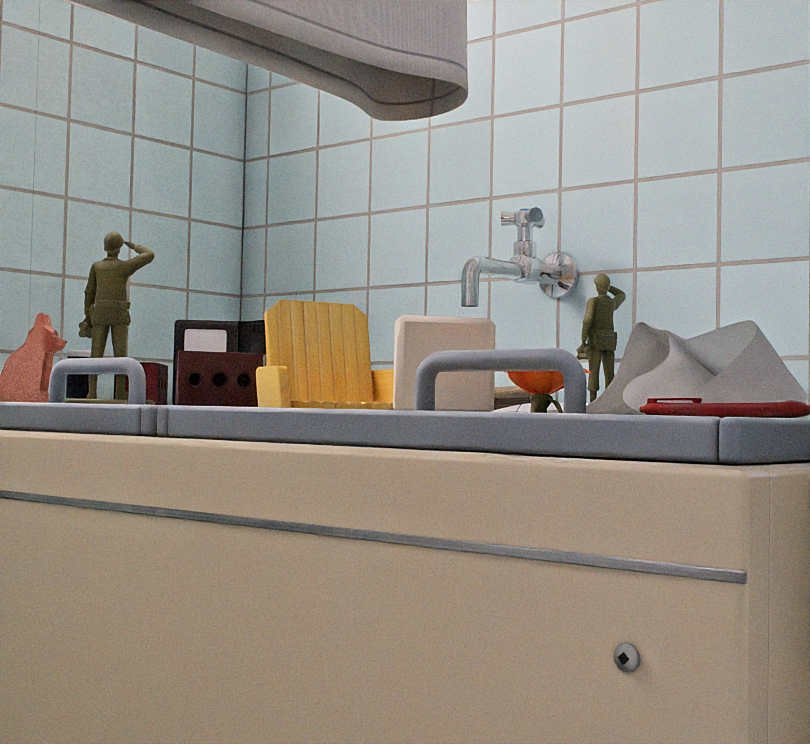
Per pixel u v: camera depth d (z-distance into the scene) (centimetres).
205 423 65.9
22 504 76.8
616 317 132.6
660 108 130.3
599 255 134.4
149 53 160.8
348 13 89.3
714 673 45.6
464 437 54.2
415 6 93.9
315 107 165.0
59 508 74.1
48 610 74.4
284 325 96.5
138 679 68.3
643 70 131.9
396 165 154.8
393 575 56.3
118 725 69.3
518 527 51.8
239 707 62.7
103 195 154.9
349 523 58.2
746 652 45.1
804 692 49.3
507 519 52.2
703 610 46.0
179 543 66.5
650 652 47.4
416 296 151.6
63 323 150.0
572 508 50.1
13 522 77.4
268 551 61.8
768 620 46.6
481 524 53.1
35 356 111.9
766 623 46.4
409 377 77.8
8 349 144.1
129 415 70.3
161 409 68.4
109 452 71.0
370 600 57.1
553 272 134.8
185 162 165.4
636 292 131.1
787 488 48.2
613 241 133.3
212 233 169.0
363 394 97.5
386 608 56.4
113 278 98.9
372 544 57.2
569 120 137.8
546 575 50.7
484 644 52.7
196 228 166.8
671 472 47.2
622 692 48.1
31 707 75.1
